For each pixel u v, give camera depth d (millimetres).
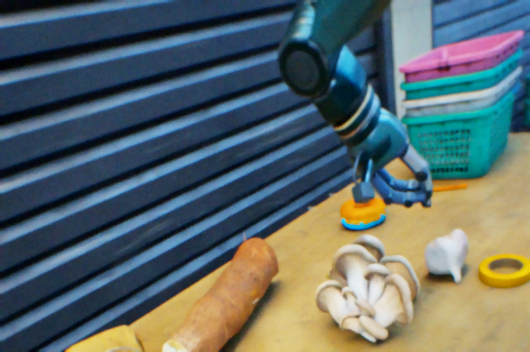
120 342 578
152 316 798
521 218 794
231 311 635
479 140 966
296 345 622
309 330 646
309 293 738
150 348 705
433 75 959
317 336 628
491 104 942
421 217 898
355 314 582
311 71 481
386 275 595
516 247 712
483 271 647
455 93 949
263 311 723
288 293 755
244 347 647
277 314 704
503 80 961
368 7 410
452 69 932
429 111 995
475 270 681
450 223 843
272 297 756
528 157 1053
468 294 631
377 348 575
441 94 966
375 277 598
